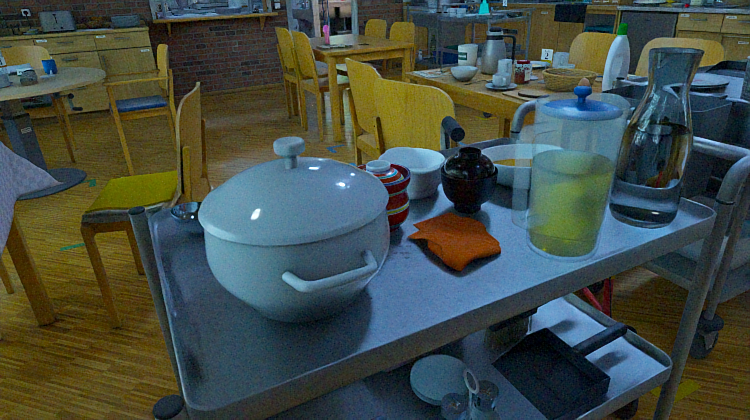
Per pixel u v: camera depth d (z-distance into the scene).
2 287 2.243
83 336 1.901
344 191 0.533
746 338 1.752
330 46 3.950
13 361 1.785
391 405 0.831
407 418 0.805
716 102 1.361
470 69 2.549
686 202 0.791
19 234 1.809
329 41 4.185
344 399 0.847
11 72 3.384
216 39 5.899
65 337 1.899
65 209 3.031
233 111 5.269
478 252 0.667
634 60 5.049
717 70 1.844
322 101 4.991
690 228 0.712
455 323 0.543
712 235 0.771
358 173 0.583
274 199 0.510
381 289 0.625
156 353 1.796
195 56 5.858
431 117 1.734
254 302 0.528
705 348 1.654
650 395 1.533
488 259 0.683
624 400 0.821
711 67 1.884
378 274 0.658
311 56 3.827
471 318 0.552
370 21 4.884
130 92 5.252
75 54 4.900
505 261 0.676
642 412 1.475
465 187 0.771
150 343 1.848
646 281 2.097
